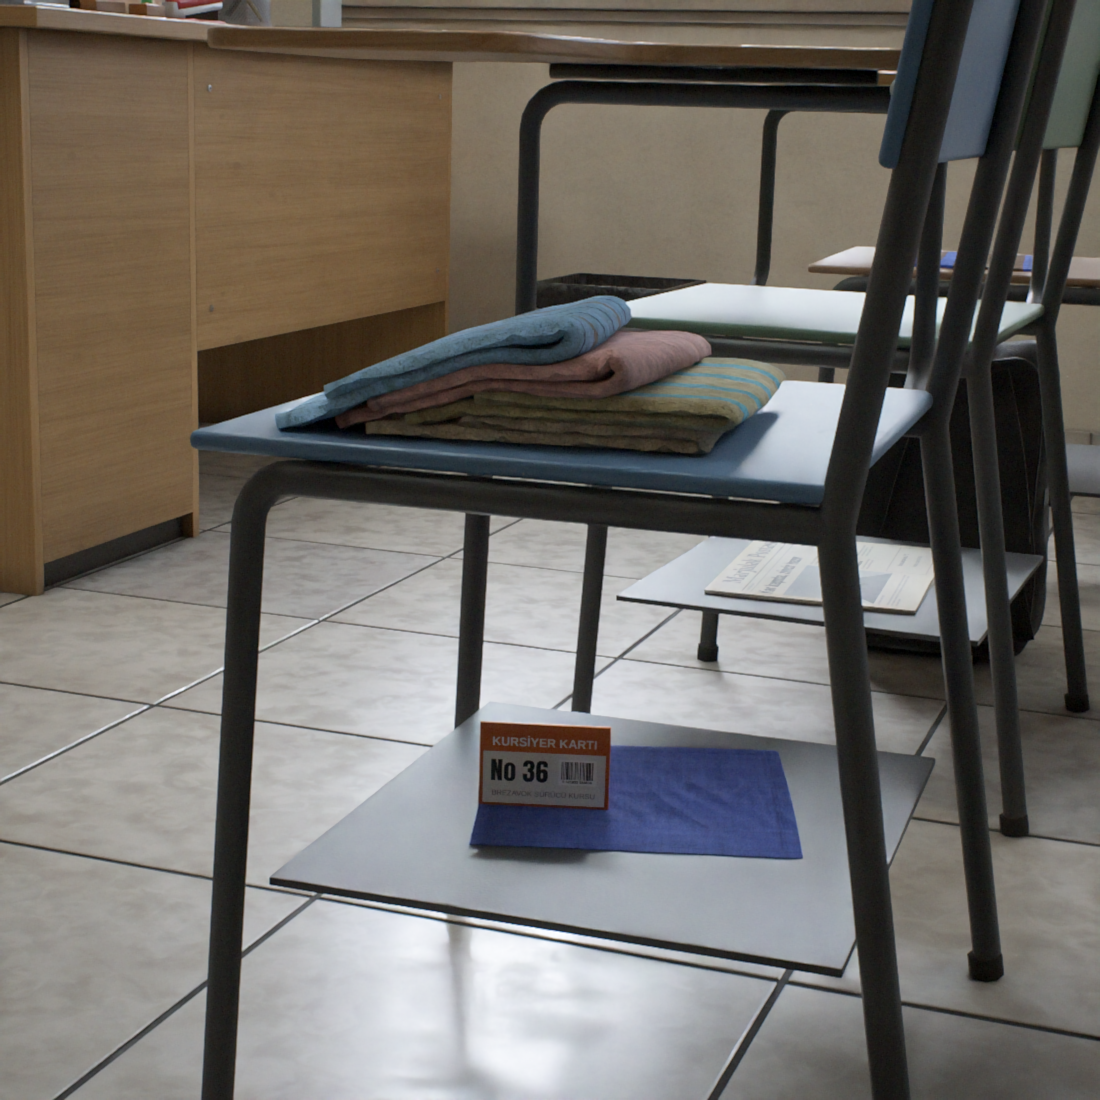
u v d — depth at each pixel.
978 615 1.904
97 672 2.239
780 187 3.860
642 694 2.217
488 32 1.290
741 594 1.945
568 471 1.092
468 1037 1.390
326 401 1.169
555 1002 1.448
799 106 1.468
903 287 1.012
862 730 1.061
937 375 1.409
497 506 1.104
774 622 2.548
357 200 3.337
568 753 1.333
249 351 3.905
